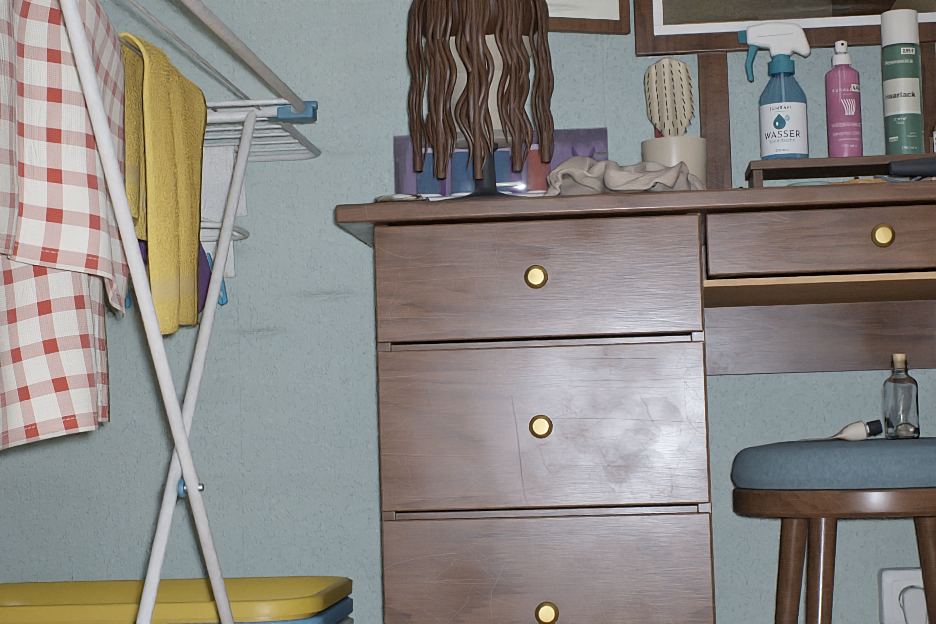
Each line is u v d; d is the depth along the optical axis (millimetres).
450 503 2100
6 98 1432
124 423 2614
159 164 1835
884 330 2473
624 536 2080
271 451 2593
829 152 2409
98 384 1727
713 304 2429
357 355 2590
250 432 2597
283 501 2587
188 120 2026
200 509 1713
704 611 2067
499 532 2093
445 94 2155
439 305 2115
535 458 2095
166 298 1837
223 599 1795
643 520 2079
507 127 2209
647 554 2077
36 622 2192
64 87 1537
